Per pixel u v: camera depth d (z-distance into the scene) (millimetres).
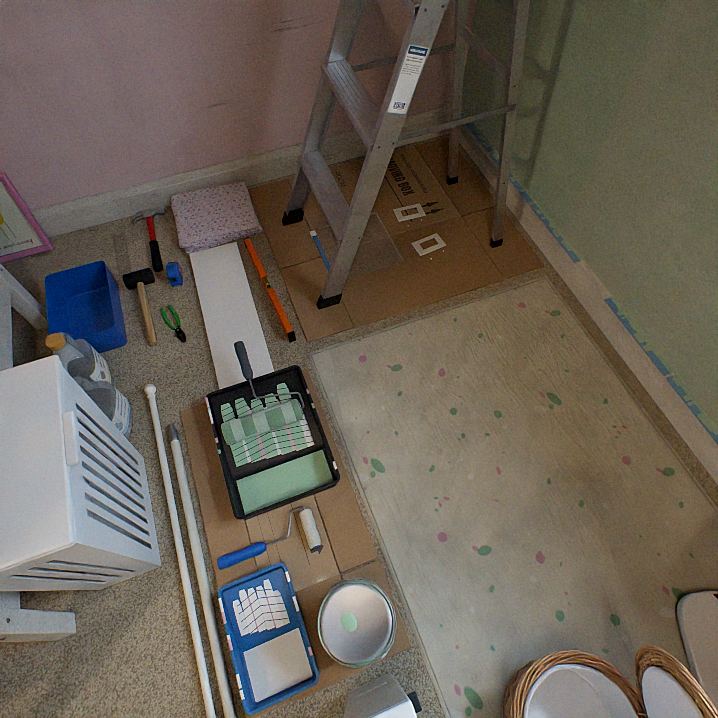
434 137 2149
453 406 1503
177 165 1832
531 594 1242
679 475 1390
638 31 1182
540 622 1210
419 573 1268
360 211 1387
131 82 1541
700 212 1179
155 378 1562
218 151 1845
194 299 1717
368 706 787
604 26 1268
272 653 1173
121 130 1652
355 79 1364
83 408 1064
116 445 1215
